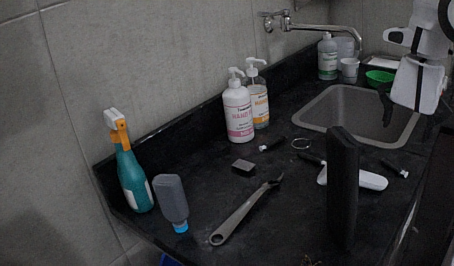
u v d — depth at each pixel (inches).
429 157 29.27
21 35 19.87
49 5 20.85
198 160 33.58
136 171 25.97
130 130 29.36
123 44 26.65
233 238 24.04
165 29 29.56
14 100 20.64
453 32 16.96
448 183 38.10
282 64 44.02
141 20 27.35
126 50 27.03
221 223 25.55
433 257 43.98
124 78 27.59
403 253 42.36
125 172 25.75
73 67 23.72
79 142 25.63
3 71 19.51
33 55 20.98
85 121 25.66
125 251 31.83
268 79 42.33
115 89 27.17
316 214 25.11
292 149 33.35
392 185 26.61
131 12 26.38
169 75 31.31
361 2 48.54
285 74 45.14
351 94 44.67
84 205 27.16
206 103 35.04
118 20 25.66
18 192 22.16
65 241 26.21
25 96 21.24
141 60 28.47
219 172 31.43
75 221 26.71
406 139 31.94
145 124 30.52
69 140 24.88
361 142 32.77
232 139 35.55
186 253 23.18
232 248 23.20
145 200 26.94
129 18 26.40
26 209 22.90
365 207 24.92
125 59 27.19
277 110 41.15
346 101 45.59
